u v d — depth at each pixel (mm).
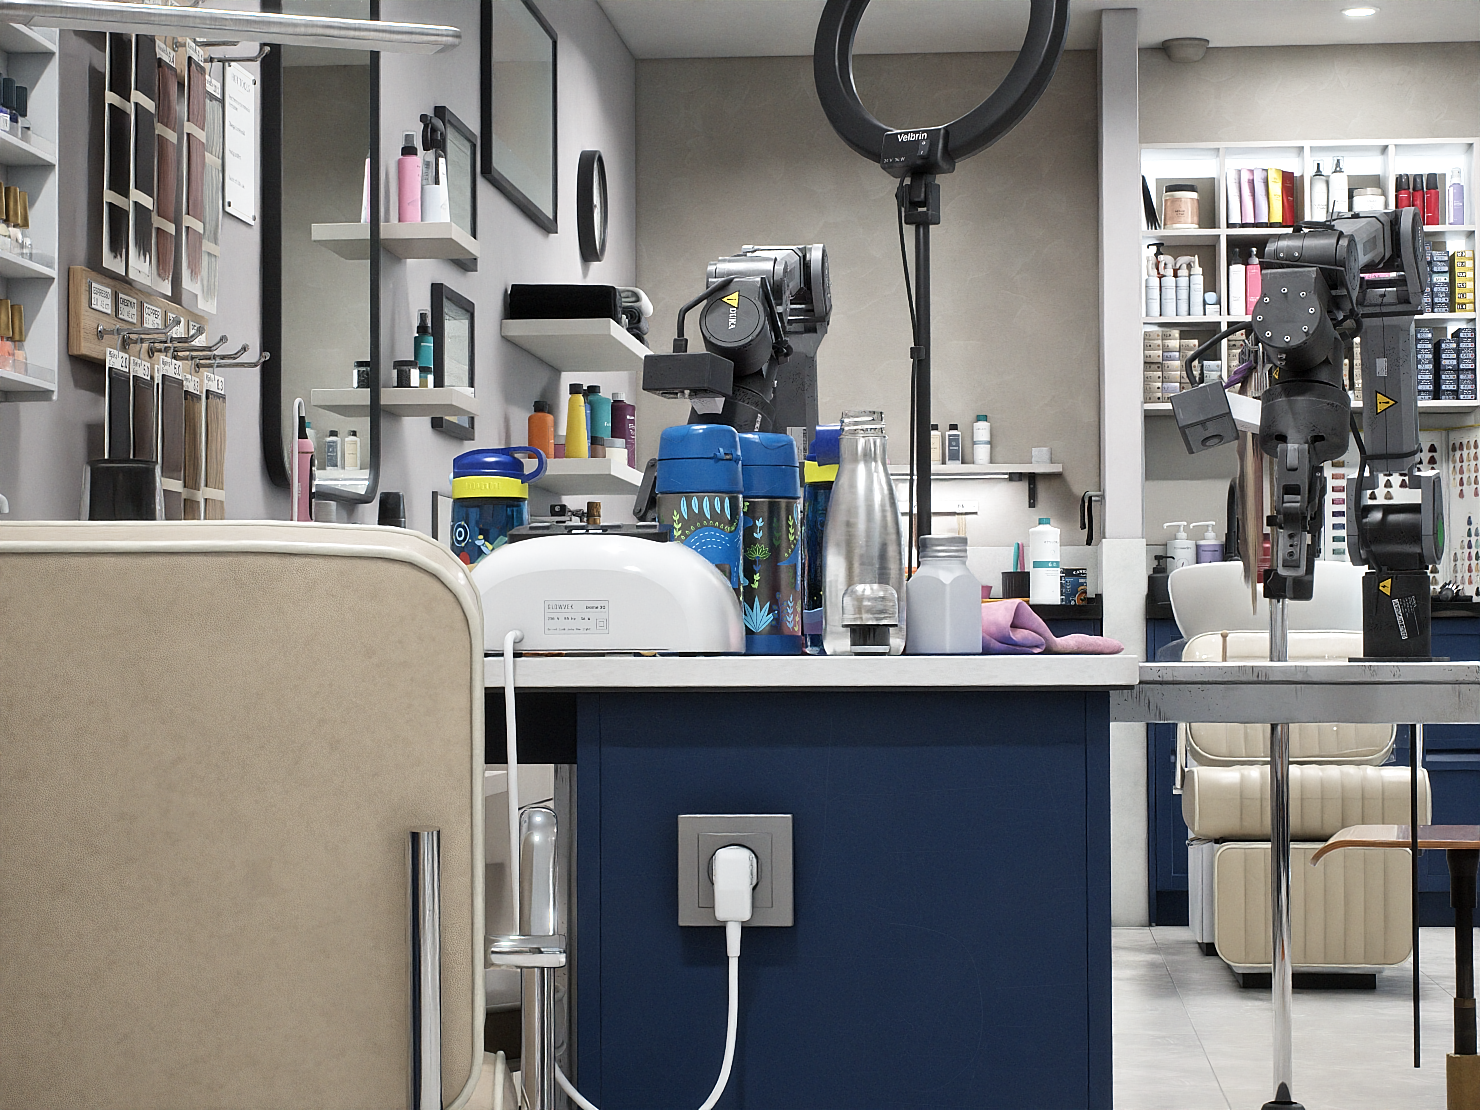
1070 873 2342
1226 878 7018
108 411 3914
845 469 2460
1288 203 9258
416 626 1855
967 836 2350
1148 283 9208
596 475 7135
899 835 2354
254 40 2609
